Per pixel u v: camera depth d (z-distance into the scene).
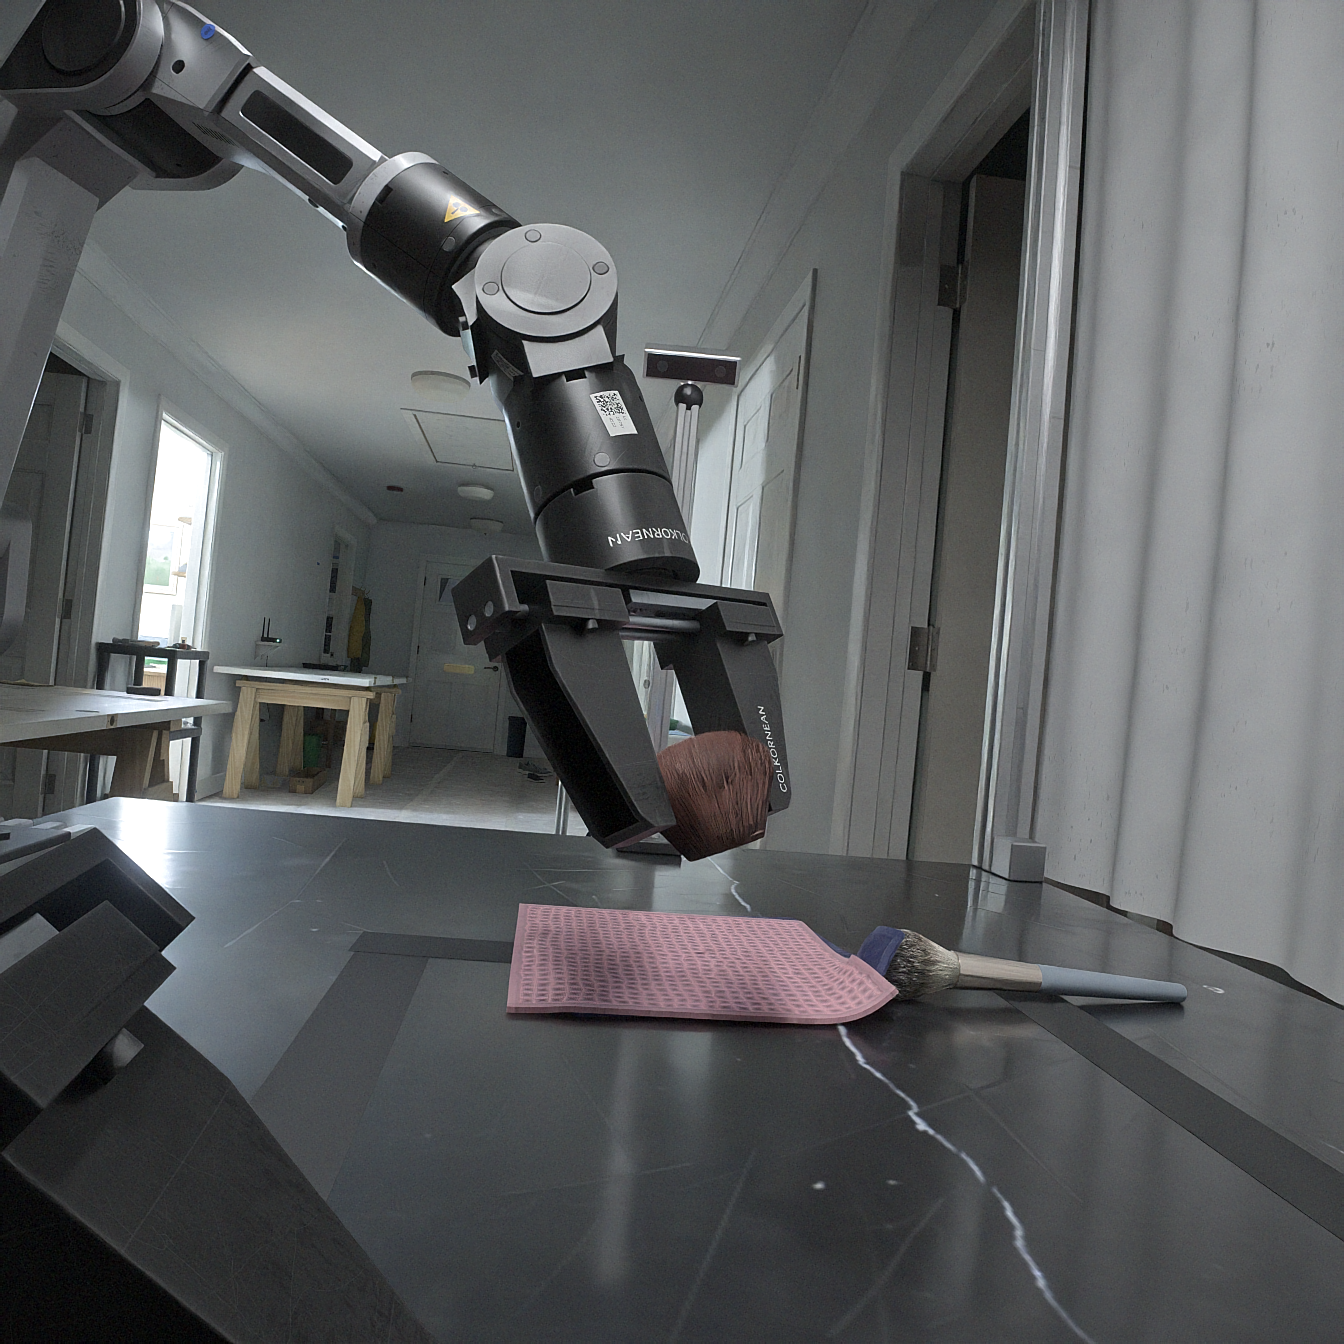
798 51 2.149
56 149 0.437
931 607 2.021
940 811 1.882
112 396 4.076
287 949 0.478
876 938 0.490
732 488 3.521
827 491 2.292
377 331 4.327
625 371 0.381
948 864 0.944
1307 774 0.616
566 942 0.526
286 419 6.150
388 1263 0.234
